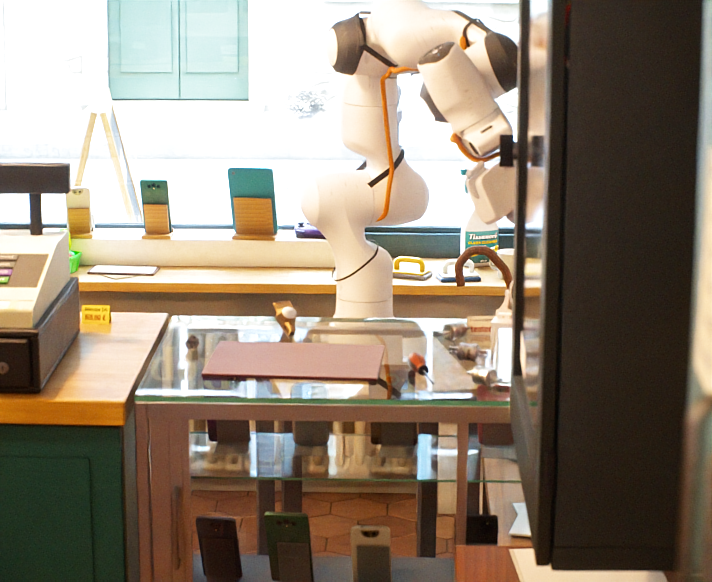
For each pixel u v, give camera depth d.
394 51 3.255
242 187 5.037
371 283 3.614
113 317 3.324
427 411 2.847
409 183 3.598
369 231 5.227
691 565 0.960
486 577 2.704
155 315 3.339
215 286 4.917
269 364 3.008
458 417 2.848
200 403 2.855
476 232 5.081
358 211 3.573
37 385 2.852
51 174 3.075
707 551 0.884
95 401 2.828
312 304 5.153
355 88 3.512
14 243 3.045
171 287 4.921
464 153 2.990
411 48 3.235
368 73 3.429
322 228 3.590
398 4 3.278
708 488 0.878
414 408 2.847
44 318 2.908
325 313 5.158
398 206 3.596
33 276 2.940
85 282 4.925
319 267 5.094
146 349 3.115
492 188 2.963
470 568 2.738
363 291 3.616
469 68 2.973
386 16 3.276
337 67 3.413
